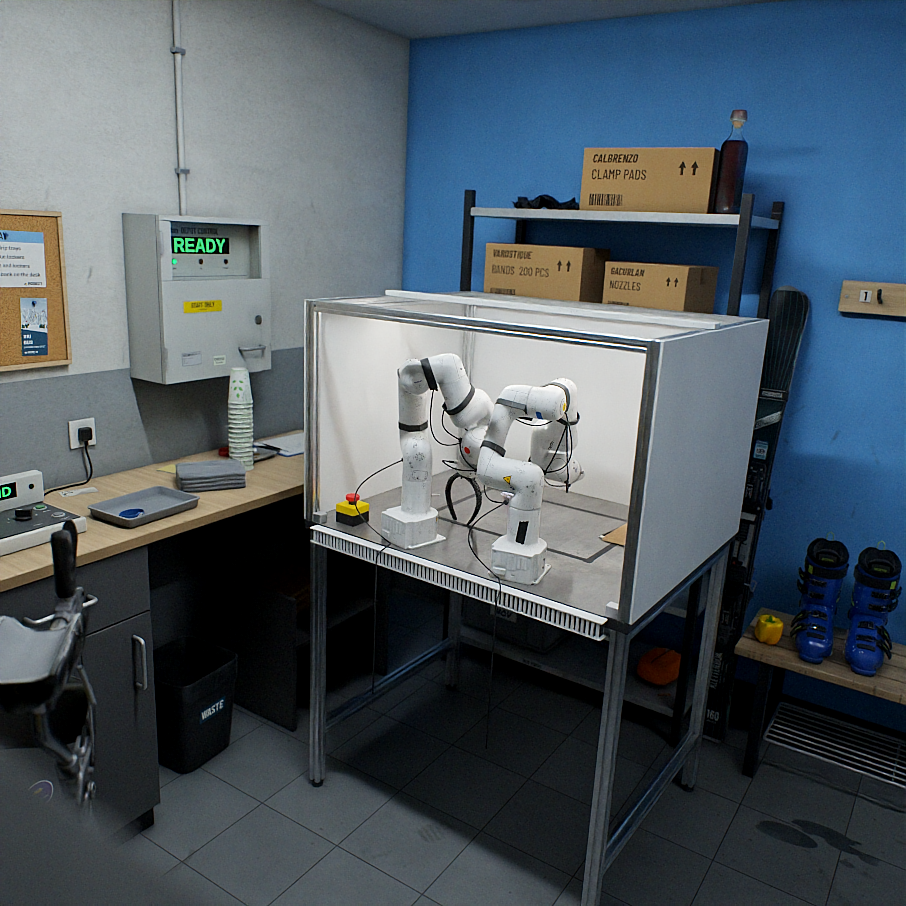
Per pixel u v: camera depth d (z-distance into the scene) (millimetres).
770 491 2946
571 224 3172
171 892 219
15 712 1178
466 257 2957
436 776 2656
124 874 224
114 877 223
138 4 2382
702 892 2233
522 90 3179
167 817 2416
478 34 3236
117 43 2350
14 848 232
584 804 2558
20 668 1194
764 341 2268
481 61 3251
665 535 1880
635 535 1757
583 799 2581
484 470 2019
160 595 2845
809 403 2817
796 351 2723
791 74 2656
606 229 3099
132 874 224
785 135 2700
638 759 2794
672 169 2575
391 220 3528
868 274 2643
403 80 3426
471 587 2008
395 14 3026
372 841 2360
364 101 3252
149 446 2694
